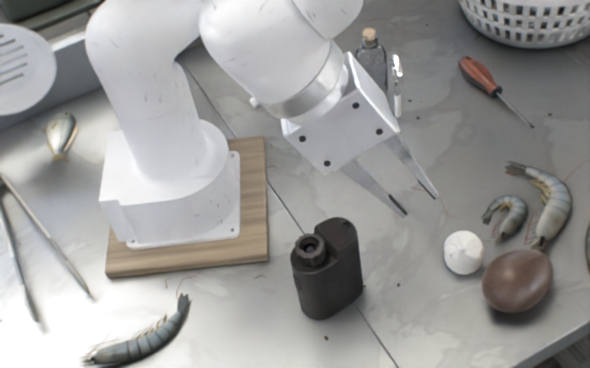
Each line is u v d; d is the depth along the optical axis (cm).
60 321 86.4
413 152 96.1
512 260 77.8
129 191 85.4
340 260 76.8
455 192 91.5
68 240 93.6
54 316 86.9
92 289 88.7
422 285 84.0
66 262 88.8
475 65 100.8
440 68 105.0
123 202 84.5
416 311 82.1
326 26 57.7
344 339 81.0
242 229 89.9
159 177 84.6
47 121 107.3
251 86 60.8
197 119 83.4
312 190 94.1
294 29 57.2
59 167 101.5
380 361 79.0
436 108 100.4
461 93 101.6
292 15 56.7
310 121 64.1
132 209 84.8
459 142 96.3
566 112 97.4
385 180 93.8
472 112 99.2
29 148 104.3
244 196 93.0
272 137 100.5
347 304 83.0
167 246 89.6
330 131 65.7
